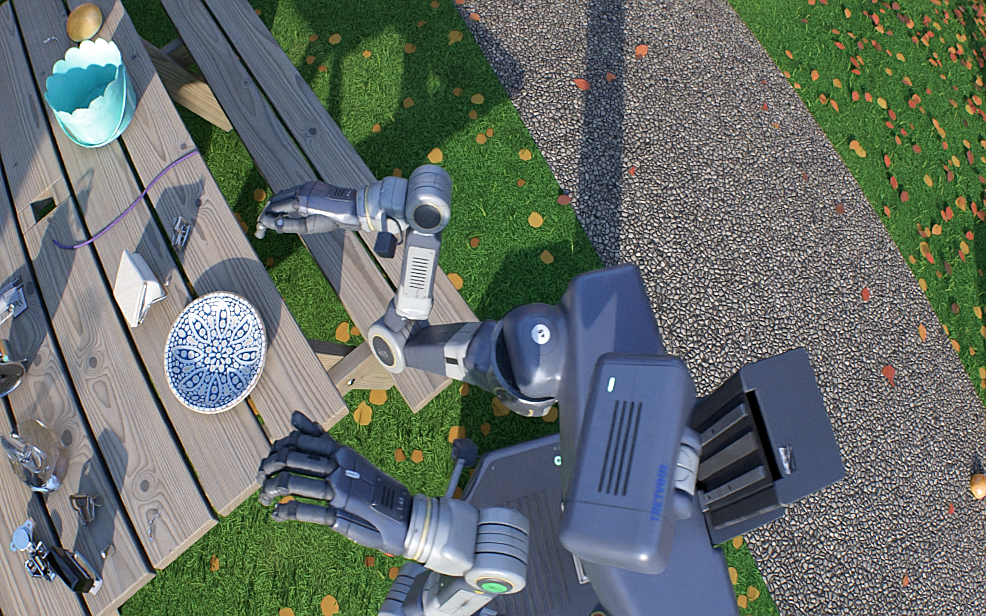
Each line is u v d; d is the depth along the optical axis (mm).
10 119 1208
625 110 2253
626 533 522
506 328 836
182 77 1785
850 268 2092
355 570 1630
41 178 1156
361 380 1493
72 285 1077
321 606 1587
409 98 2201
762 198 2164
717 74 2367
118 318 1063
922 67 2560
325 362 1371
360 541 568
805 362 613
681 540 705
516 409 903
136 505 947
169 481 968
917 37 2642
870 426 1878
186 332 1049
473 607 705
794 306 2015
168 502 955
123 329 1057
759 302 2010
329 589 1605
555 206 2080
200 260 1115
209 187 1172
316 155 1568
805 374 608
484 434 1793
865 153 2303
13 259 1085
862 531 1749
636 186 2133
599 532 535
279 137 1582
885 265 2112
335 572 1623
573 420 762
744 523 719
